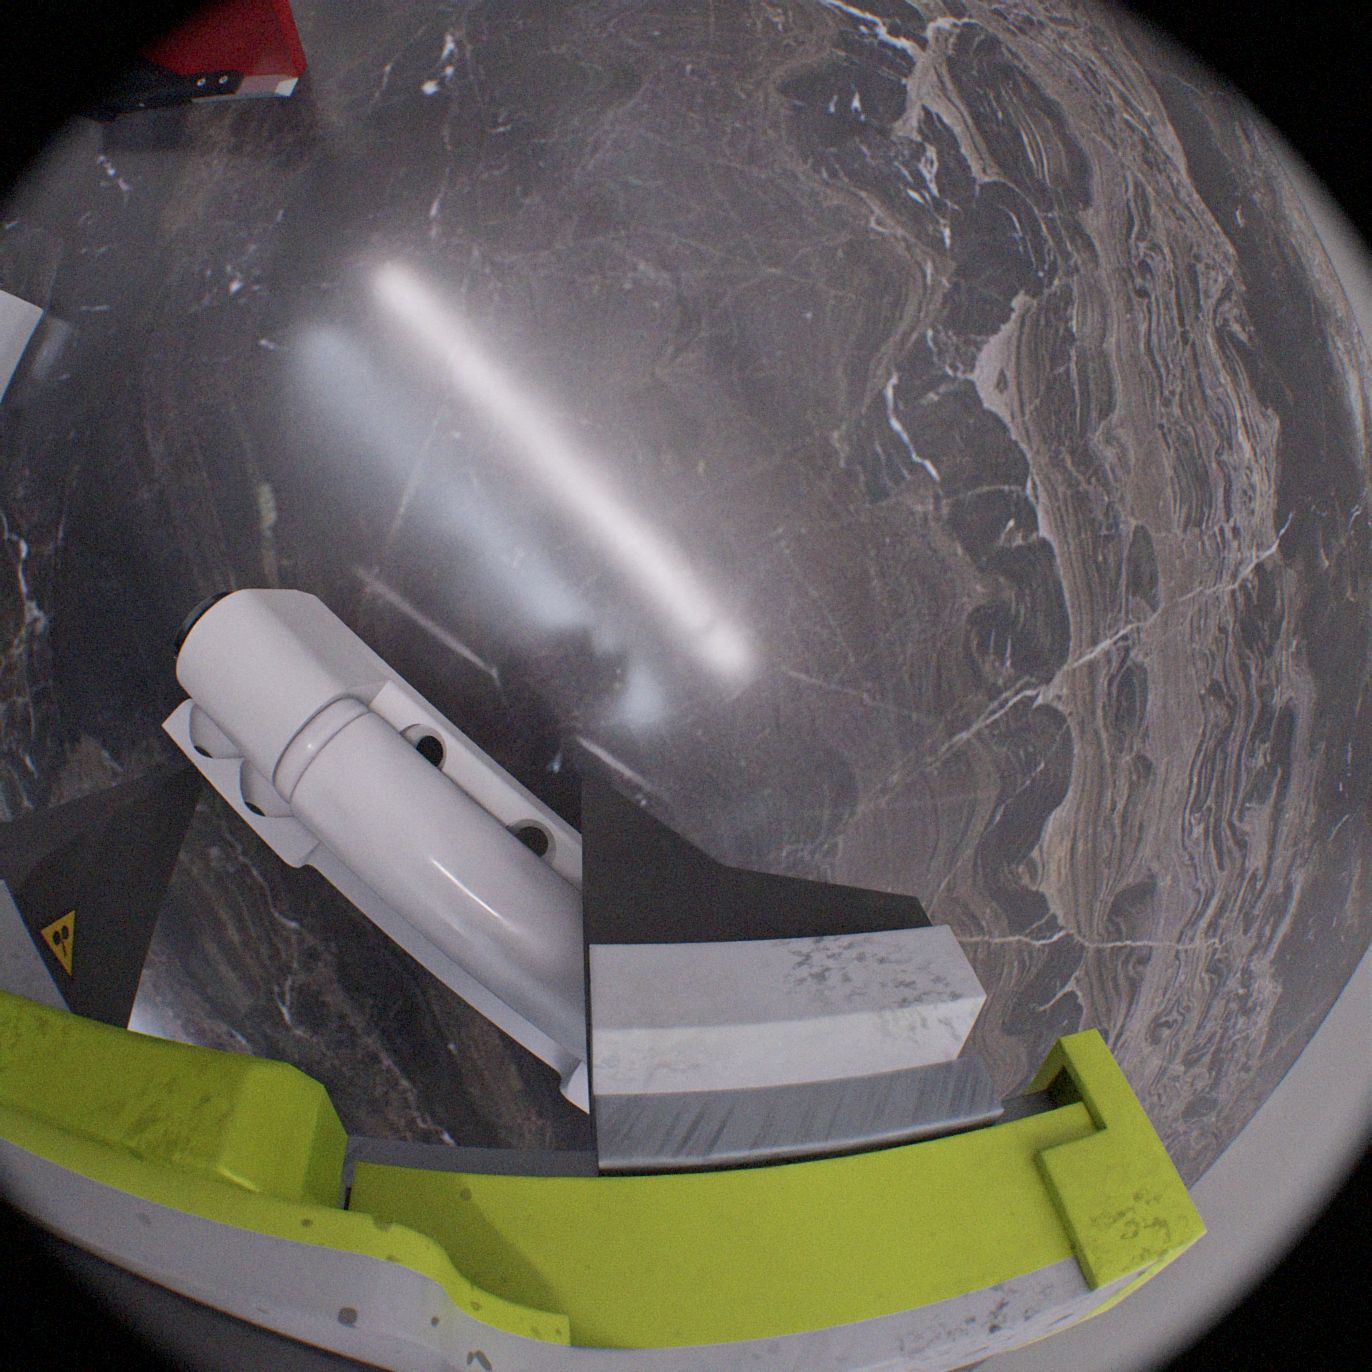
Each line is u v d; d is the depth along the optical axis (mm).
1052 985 260
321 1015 193
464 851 112
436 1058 204
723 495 189
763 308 181
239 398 155
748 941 73
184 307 144
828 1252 50
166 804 111
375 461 168
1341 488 261
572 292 169
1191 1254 338
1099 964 266
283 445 161
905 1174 58
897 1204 55
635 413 180
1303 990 357
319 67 134
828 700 208
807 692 206
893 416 195
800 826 214
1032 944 251
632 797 201
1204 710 252
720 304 178
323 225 149
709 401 183
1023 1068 269
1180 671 244
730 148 168
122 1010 87
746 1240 52
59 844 77
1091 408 211
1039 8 172
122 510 152
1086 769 239
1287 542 252
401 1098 204
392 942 193
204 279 144
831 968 70
